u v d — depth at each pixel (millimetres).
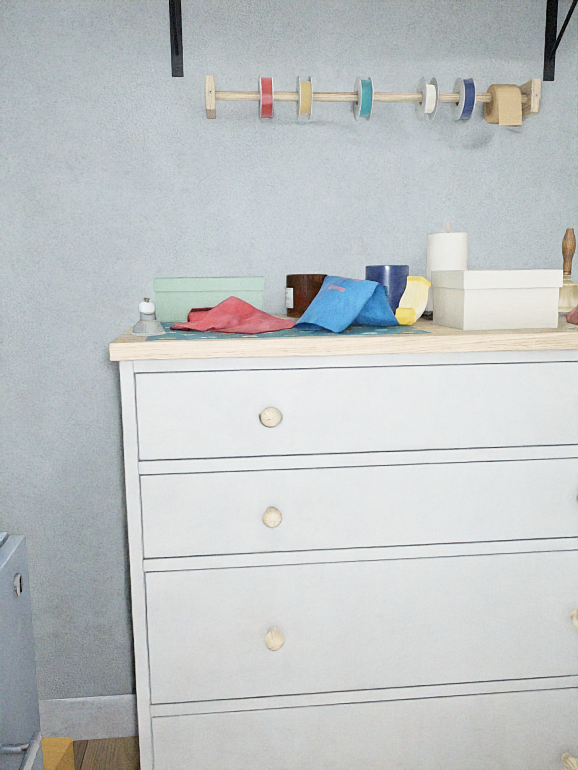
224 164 1372
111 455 1446
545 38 1387
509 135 1415
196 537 1009
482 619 1074
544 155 1428
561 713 1114
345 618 1052
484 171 1422
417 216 1424
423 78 1308
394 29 1360
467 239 1345
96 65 1320
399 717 1088
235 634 1039
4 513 1444
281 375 981
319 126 1377
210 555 1019
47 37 1304
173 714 1051
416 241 1433
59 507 1453
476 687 1092
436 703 1090
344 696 1073
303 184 1392
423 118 1393
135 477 986
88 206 1361
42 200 1351
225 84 1348
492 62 1388
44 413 1418
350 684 1071
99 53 1317
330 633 1053
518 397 1020
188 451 987
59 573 1476
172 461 987
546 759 1126
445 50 1376
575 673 1105
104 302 1393
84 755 1481
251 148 1372
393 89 1379
